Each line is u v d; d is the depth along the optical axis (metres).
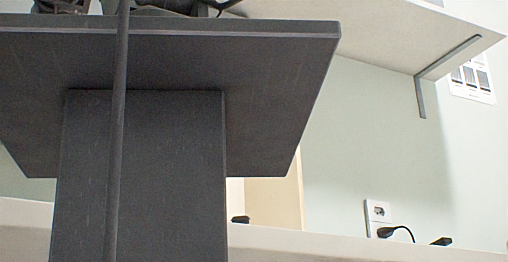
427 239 1.584
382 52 1.686
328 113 1.590
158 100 0.383
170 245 0.345
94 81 0.375
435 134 1.764
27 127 0.430
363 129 1.629
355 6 1.487
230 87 0.389
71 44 0.337
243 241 0.685
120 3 0.293
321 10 1.496
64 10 0.854
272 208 1.064
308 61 0.364
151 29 0.330
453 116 1.836
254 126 0.444
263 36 0.337
